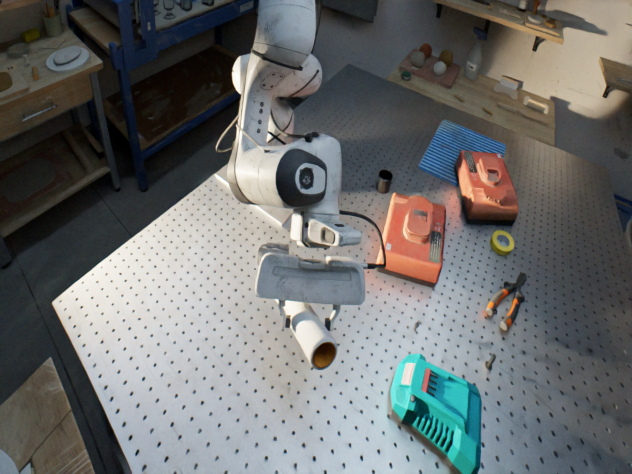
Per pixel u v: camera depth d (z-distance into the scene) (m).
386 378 0.629
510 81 1.855
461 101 1.721
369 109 1.516
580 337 0.710
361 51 2.401
